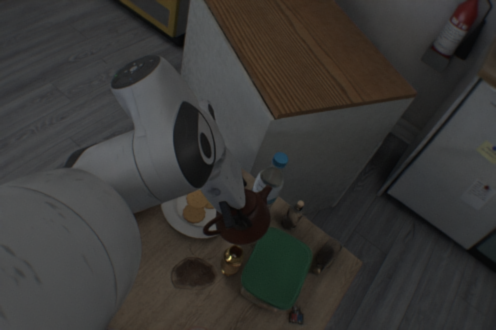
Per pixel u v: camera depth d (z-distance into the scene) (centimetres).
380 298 176.8
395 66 234.9
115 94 46.8
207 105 61.8
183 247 89.4
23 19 237.6
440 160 183.0
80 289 18.9
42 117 194.1
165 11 235.6
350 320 166.6
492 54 160.0
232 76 140.0
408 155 199.0
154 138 43.4
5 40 222.0
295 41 148.6
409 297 180.6
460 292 188.9
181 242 90.1
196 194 96.7
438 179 188.8
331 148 152.2
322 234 101.1
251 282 81.8
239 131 142.7
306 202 184.8
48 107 199.0
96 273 20.3
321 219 196.7
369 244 194.3
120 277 22.7
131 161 43.4
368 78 144.6
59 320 17.1
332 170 168.6
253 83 129.8
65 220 20.3
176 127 44.0
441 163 183.5
